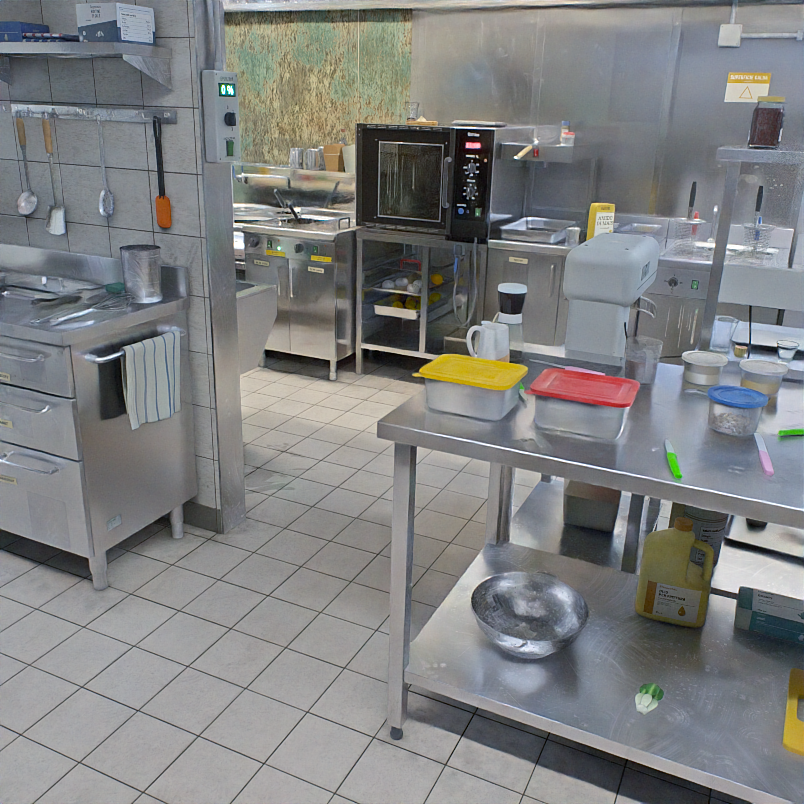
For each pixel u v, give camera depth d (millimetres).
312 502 3274
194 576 2743
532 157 4084
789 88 4040
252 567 2806
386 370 4924
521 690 1930
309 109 5211
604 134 4480
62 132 2764
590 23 4343
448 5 4515
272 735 2067
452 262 5099
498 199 4275
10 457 2543
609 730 1814
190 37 2439
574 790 1929
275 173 5124
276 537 3003
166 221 2646
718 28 4095
